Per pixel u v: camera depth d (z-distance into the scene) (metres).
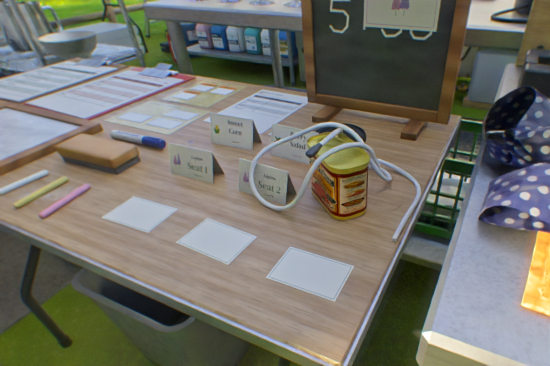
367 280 0.393
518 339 0.201
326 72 0.723
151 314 1.114
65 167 0.598
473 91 2.578
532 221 0.276
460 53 0.596
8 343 1.162
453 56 0.603
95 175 0.577
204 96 0.855
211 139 0.660
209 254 0.428
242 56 3.175
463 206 0.305
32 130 0.691
